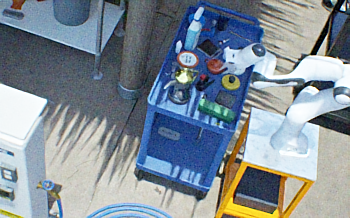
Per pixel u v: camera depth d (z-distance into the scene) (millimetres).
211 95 3032
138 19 3304
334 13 3851
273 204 3288
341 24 3788
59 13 3837
